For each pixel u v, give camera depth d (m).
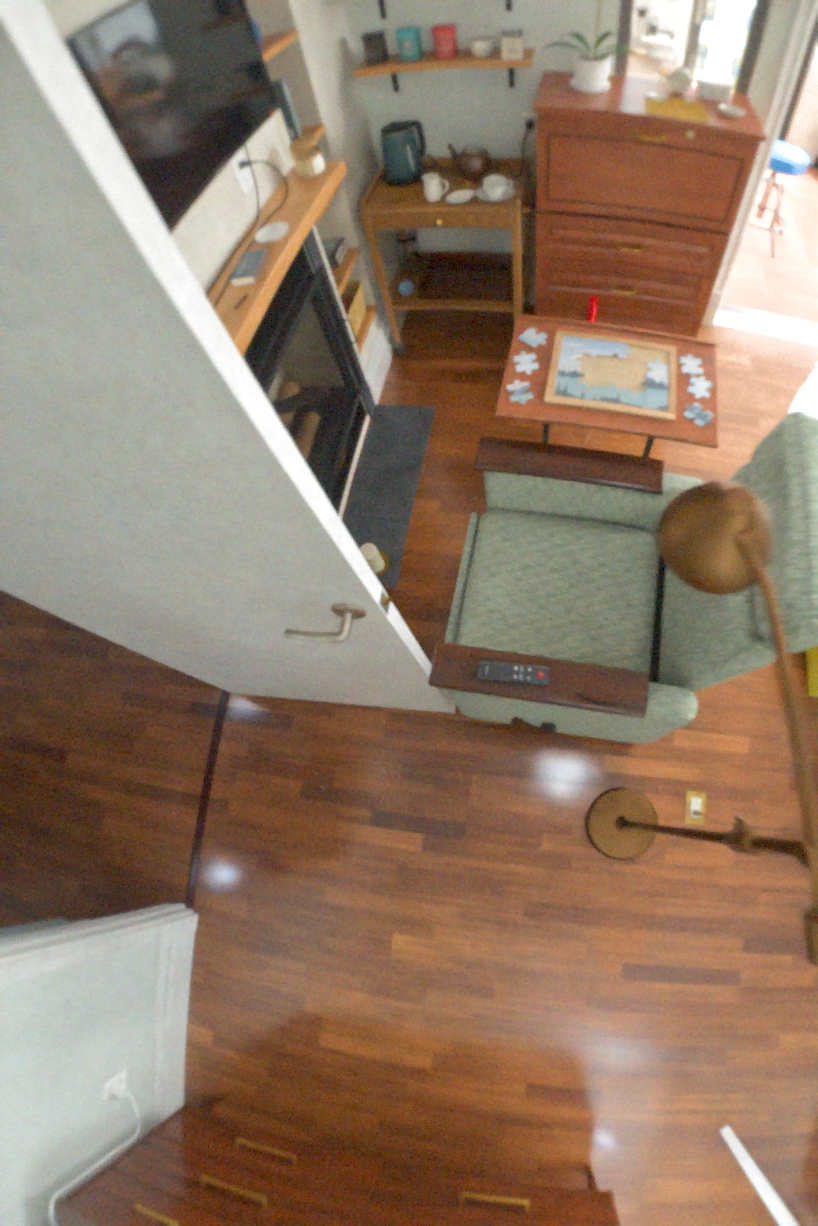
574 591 1.475
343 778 1.829
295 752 1.856
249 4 0.718
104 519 0.592
